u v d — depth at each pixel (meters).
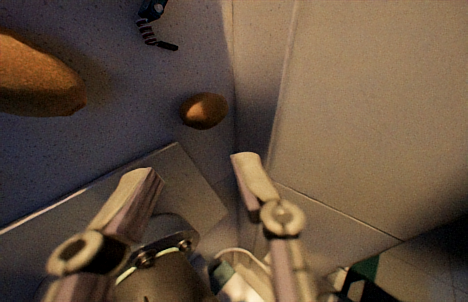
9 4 0.079
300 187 0.251
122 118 0.139
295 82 0.167
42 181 0.122
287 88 0.176
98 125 0.130
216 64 0.178
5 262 0.123
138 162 0.160
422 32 0.099
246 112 0.224
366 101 0.137
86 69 0.109
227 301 0.500
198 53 0.157
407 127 0.128
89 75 0.112
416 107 0.119
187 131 0.196
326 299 0.375
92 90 0.116
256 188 0.052
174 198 0.226
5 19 0.080
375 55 0.118
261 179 0.057
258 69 0.176
